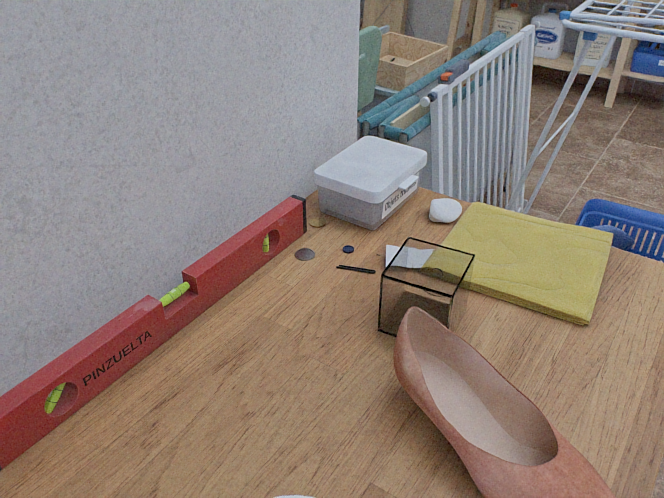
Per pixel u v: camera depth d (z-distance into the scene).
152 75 0.594
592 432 0.541
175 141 0.649
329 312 0.674
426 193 0.889
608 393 0.578
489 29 3.830
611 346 0.630
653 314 0.670
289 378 0.594
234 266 0.694
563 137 2.078
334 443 0.532
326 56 0.833
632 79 3.532
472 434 0.521
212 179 0.719
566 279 0.701
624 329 0.651
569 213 2.478
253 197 0.800
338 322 0.661
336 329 0.652
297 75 0.792
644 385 0.586
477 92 1.833
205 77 0.655
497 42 2.210
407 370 0.522
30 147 0.512
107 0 0.526
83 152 0.557
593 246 0.756
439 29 4.066
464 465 0.514
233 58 0.681
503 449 0.517
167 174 0.655
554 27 3.440
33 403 0.515
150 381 0.592
